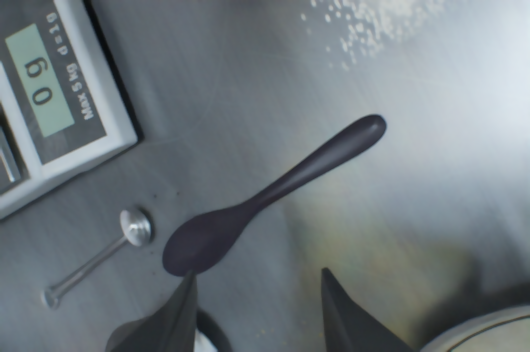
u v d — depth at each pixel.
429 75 0.251
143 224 0.364
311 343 0.323
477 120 0.244
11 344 0.528
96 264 0.414
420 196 0.266
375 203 0.280
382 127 0.264
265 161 0.313
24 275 0.487
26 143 0.358
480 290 0.259
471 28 0.237
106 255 0.404
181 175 0.353
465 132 0.248
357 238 0.290
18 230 0.477
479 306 0.261
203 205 0.348
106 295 0.426
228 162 0.329
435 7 0.243
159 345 0.150
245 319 0.348
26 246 0.475
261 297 0.337
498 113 0.238
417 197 0.267
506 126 0.237
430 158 0.259
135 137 0.353
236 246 0.340
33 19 0.348
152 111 0.355
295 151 0.301
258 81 0.304
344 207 0.291
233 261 0.344
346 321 0.162
